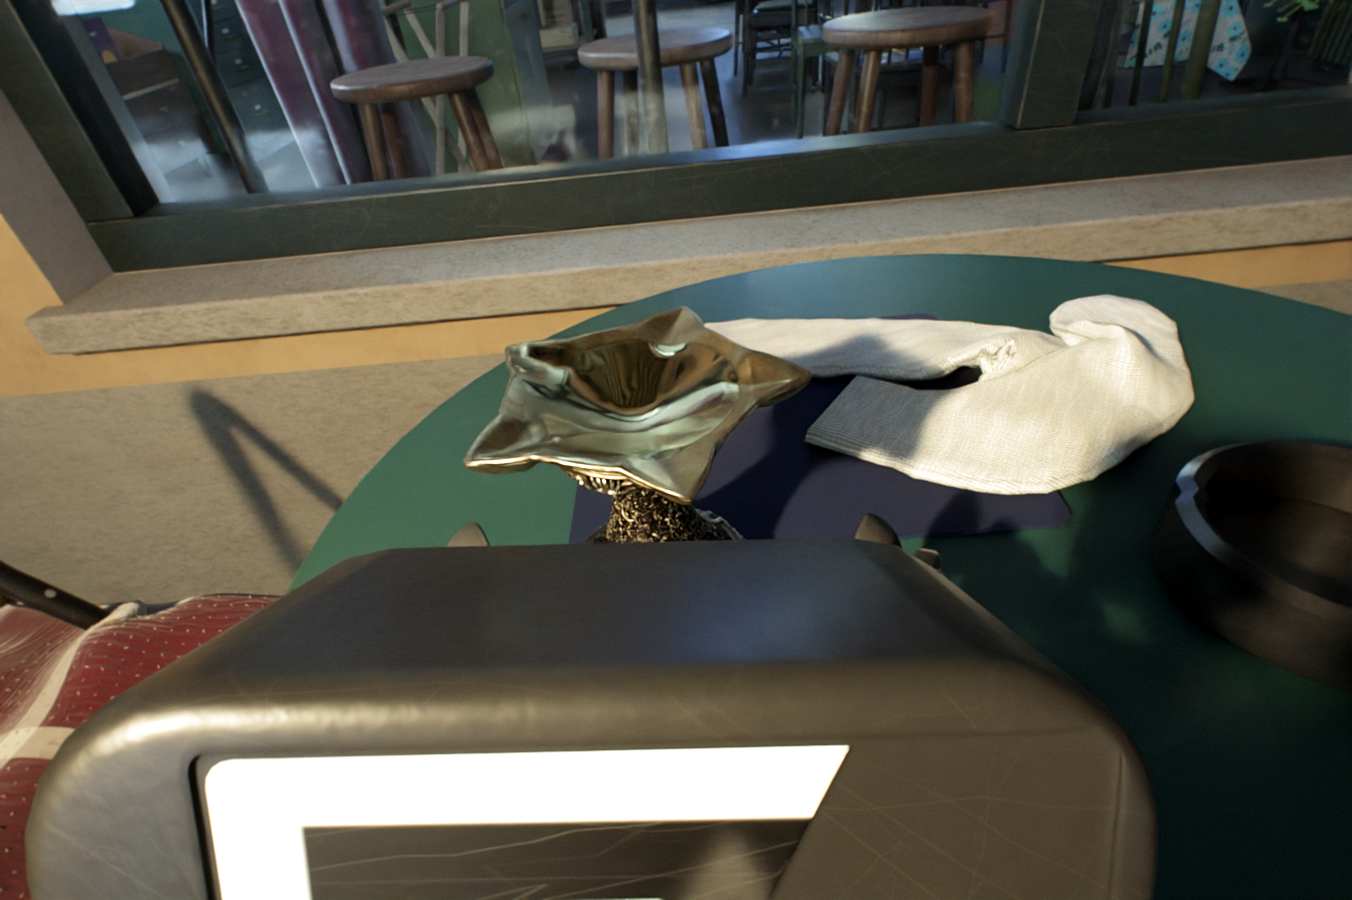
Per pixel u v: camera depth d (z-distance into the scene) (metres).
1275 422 0.331
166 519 1.116
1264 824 0.195
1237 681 0.229
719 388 0.222
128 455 1.035
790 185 0.902
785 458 0.340
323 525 1.128
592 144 3.893
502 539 0.316
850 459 0.335
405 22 2.914
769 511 0.311
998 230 0.805
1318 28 3.628
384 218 0.922
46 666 0.582
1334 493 0.270
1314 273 0.880
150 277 0.938
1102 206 0.829
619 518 0.244
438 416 0.404
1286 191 0.814
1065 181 0.904
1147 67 3.264
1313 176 0.843
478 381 0.432
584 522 0.317
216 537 1.142
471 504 0.338
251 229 0.929
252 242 0.940
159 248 0.943
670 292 0.510
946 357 0.373
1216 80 3.751
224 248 0.944
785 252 0.816
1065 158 0.886
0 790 0.466
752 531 0.302
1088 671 0.237
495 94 3.085
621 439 0.220
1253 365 0.370
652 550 0.050
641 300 0.504
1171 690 0.229
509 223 0.928
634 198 0.910
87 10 3.727
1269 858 0.188
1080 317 0.411
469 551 0.051
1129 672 0.235
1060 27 0.798
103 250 0.944
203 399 0.976
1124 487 0.306
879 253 0.817
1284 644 0.222
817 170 0.891
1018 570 0.275
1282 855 0.188
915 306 0.458
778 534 0.299
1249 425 0.331
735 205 0.917
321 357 0.937
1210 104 0.880
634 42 1.490
